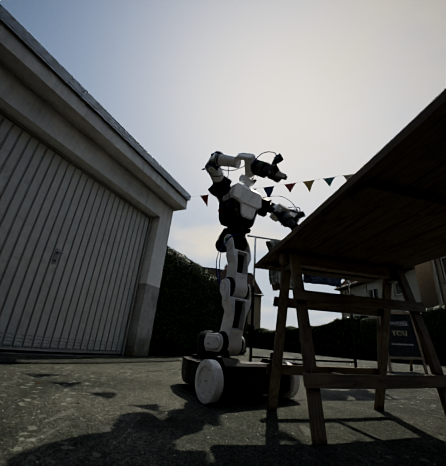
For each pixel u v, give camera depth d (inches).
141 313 132.04
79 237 110.31
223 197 75.96
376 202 28.13
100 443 24.26
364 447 28.18
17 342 83.29
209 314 203.55
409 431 34.05
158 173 143.52
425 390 73.40
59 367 66.03
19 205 89.05
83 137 109.11
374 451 26.93
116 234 130.17
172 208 167.34
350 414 43.82
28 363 64.89
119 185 126.52
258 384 49.81
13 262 85.11
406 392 69.56
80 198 112.89
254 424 35.65
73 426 27.61
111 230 127.57
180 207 165.58
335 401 54.95
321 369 47.42
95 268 116.39
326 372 47.49
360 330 350.78
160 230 153.61
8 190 85.54
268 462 23.64
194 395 51.80
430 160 22.22
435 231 34.90
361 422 38.82
